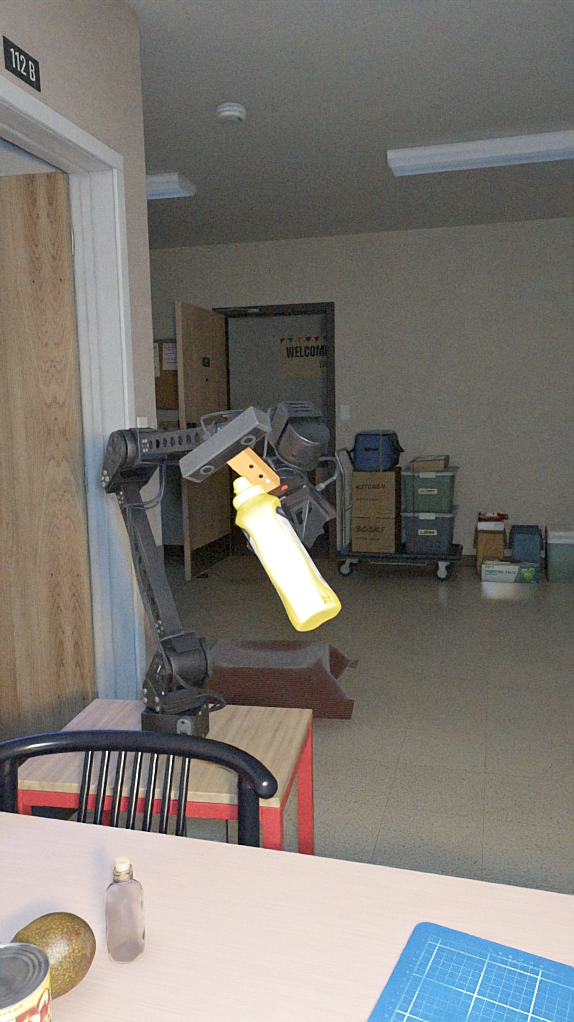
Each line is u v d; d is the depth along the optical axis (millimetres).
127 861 782
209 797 1175
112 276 2484
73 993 745
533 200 5052
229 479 6596
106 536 2601
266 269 6142
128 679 2665
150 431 1348
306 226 5642
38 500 2607
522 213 5391
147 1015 716
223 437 900
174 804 1189
